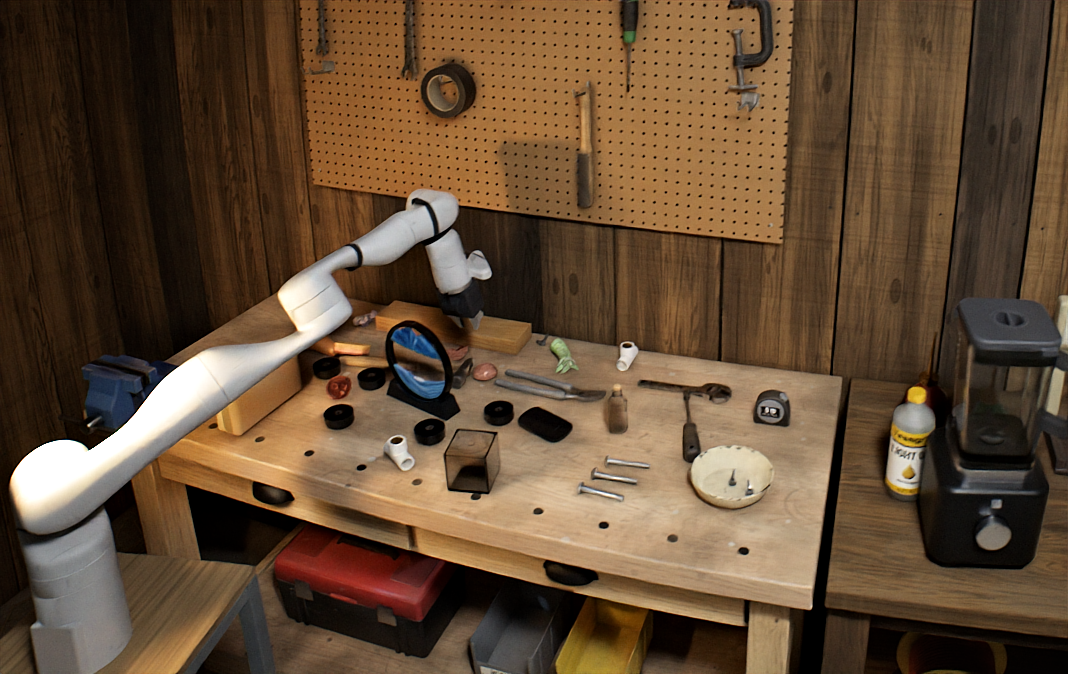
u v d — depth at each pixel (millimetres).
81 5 1966
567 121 1702
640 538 1207
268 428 1395
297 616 1607
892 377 1695
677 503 1294
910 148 1595
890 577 1136
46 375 1933
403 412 1492
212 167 1963
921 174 1601
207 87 1918
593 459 1399
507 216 1805
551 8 1662
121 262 2111
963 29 1532
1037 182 1555
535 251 1807
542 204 1751
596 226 1762
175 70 1933
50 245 1940
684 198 1682
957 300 1632
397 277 1901
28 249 1877
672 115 1653
